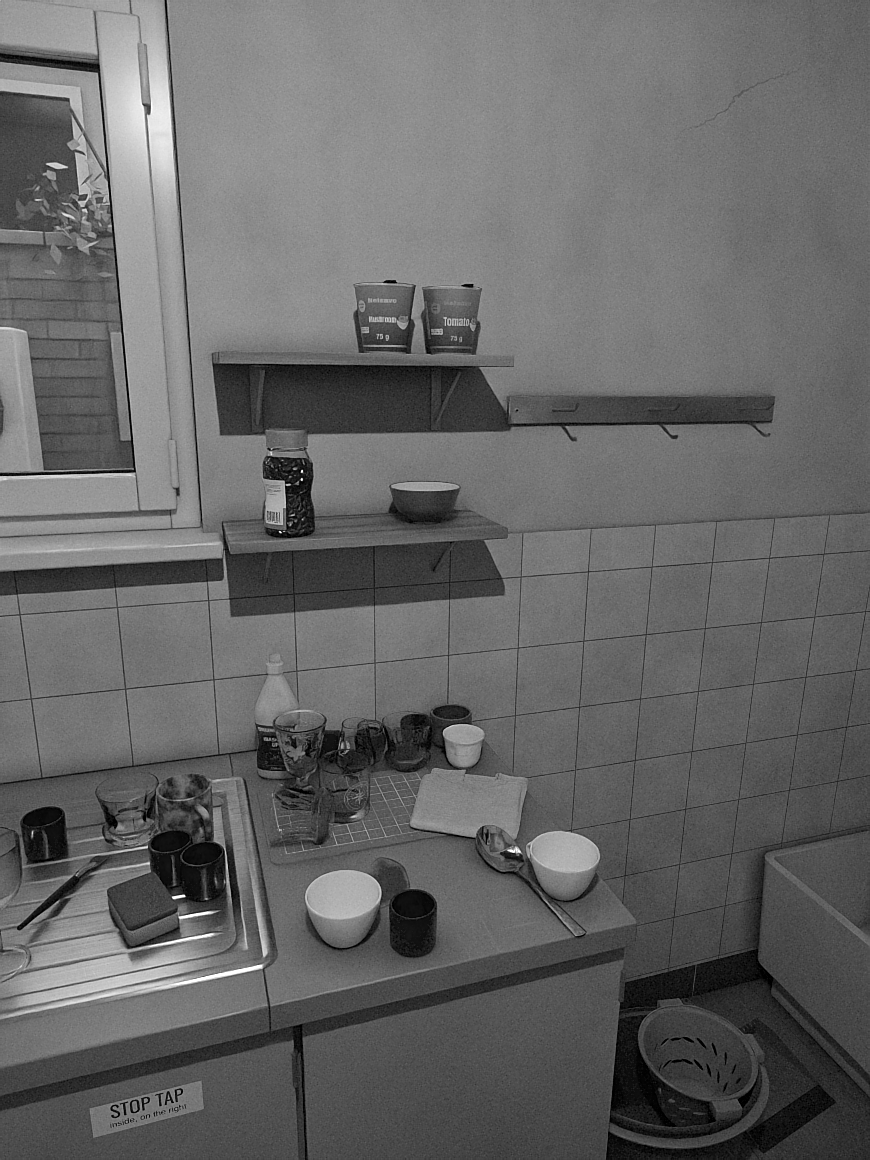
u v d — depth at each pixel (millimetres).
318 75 1238
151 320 1275
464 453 1473
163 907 1009
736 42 1430
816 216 1572
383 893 1086
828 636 1859
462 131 1325
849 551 1812
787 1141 1655
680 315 1536
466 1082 1042
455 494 1334
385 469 1434
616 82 1383
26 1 1121
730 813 1909
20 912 1048
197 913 1046
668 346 1545
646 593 1669
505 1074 1060
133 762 1422
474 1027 1021
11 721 1338
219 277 1268
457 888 1099
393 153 1300
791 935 1880
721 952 2026
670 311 1527
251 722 1471
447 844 1200
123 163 1207
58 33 1142
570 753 1716
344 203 1297
